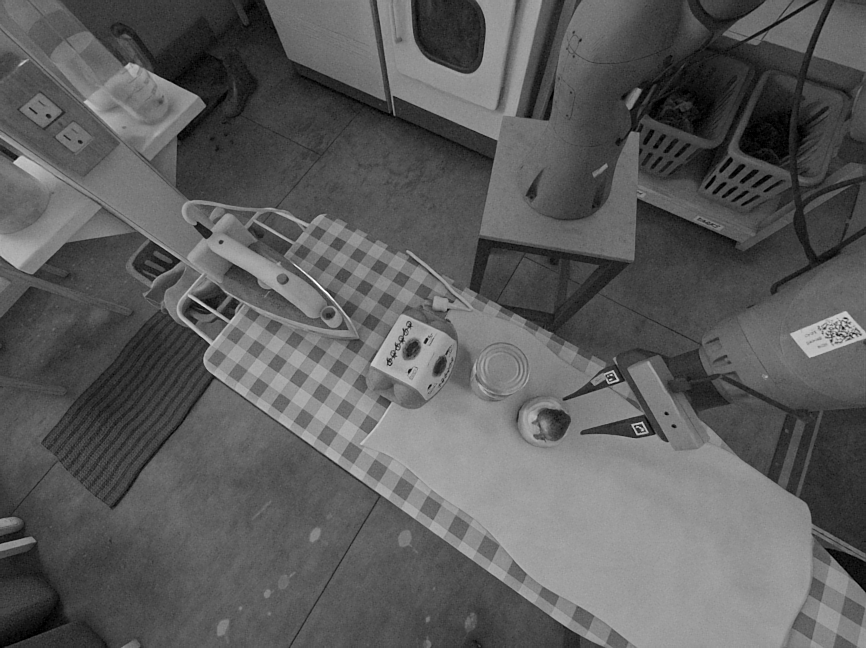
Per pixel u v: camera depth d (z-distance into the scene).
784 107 1.474
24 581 1.243
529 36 1.204
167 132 0.568
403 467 0.545
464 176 1.786
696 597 0.476
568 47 0.570
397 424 0.565
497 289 1.581
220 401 1.476
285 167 1.857
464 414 0.564
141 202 0.582
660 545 0.497
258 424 1.439
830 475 1.285
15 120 0.391
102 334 1.598
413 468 0.543
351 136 1.904
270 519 1.325
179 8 1.965
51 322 1.629
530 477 0.532
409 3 1.303
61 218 0.515
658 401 0.340
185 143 1.941
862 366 0.257
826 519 1.242
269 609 1.235
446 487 0.532
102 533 1.336
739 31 1.009
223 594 1.255
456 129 1.740
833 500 1.260
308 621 1.219
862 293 0.254
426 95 1.661
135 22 1.836
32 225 0.514
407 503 0.529
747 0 0.399
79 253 1.743
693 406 0.365
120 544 1.321
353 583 1.248
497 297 1.569
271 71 2.091
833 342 0.265
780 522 0.499
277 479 1.369
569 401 0.564
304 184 1.815
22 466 1.428
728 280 1.546
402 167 1.822
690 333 1.479
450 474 0.538
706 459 0.529
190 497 1.362
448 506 0.525
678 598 0.476
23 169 0.549
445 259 1.641
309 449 1.399
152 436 1.435
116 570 1.294
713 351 0.339
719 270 1.563
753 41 1.012
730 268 1.563
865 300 0.252
